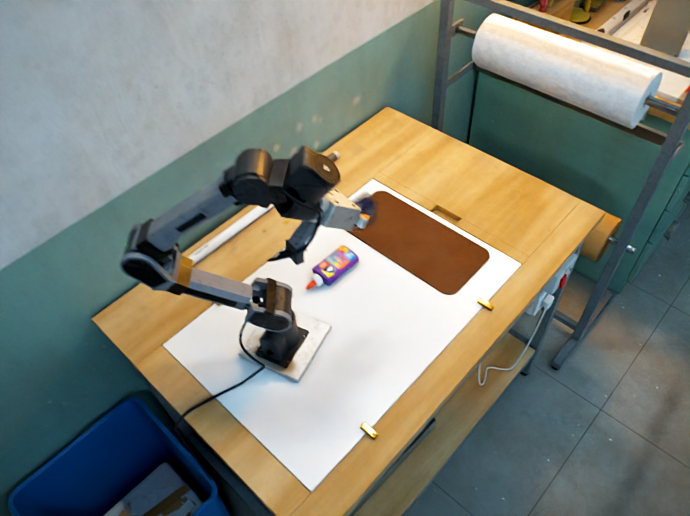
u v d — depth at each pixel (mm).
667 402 1974
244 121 1361
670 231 2218
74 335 1303
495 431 1945
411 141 1652
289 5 1280
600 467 1844
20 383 1255
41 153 1022
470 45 1987
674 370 2052
